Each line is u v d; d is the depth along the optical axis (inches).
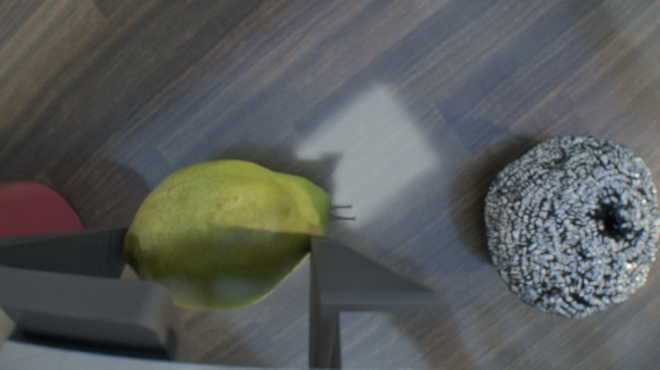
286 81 7.50
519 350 8.25
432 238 7.90
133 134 7.66
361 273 2.98
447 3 7.27
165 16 7.34
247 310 8.14
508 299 8.08
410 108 7.55
